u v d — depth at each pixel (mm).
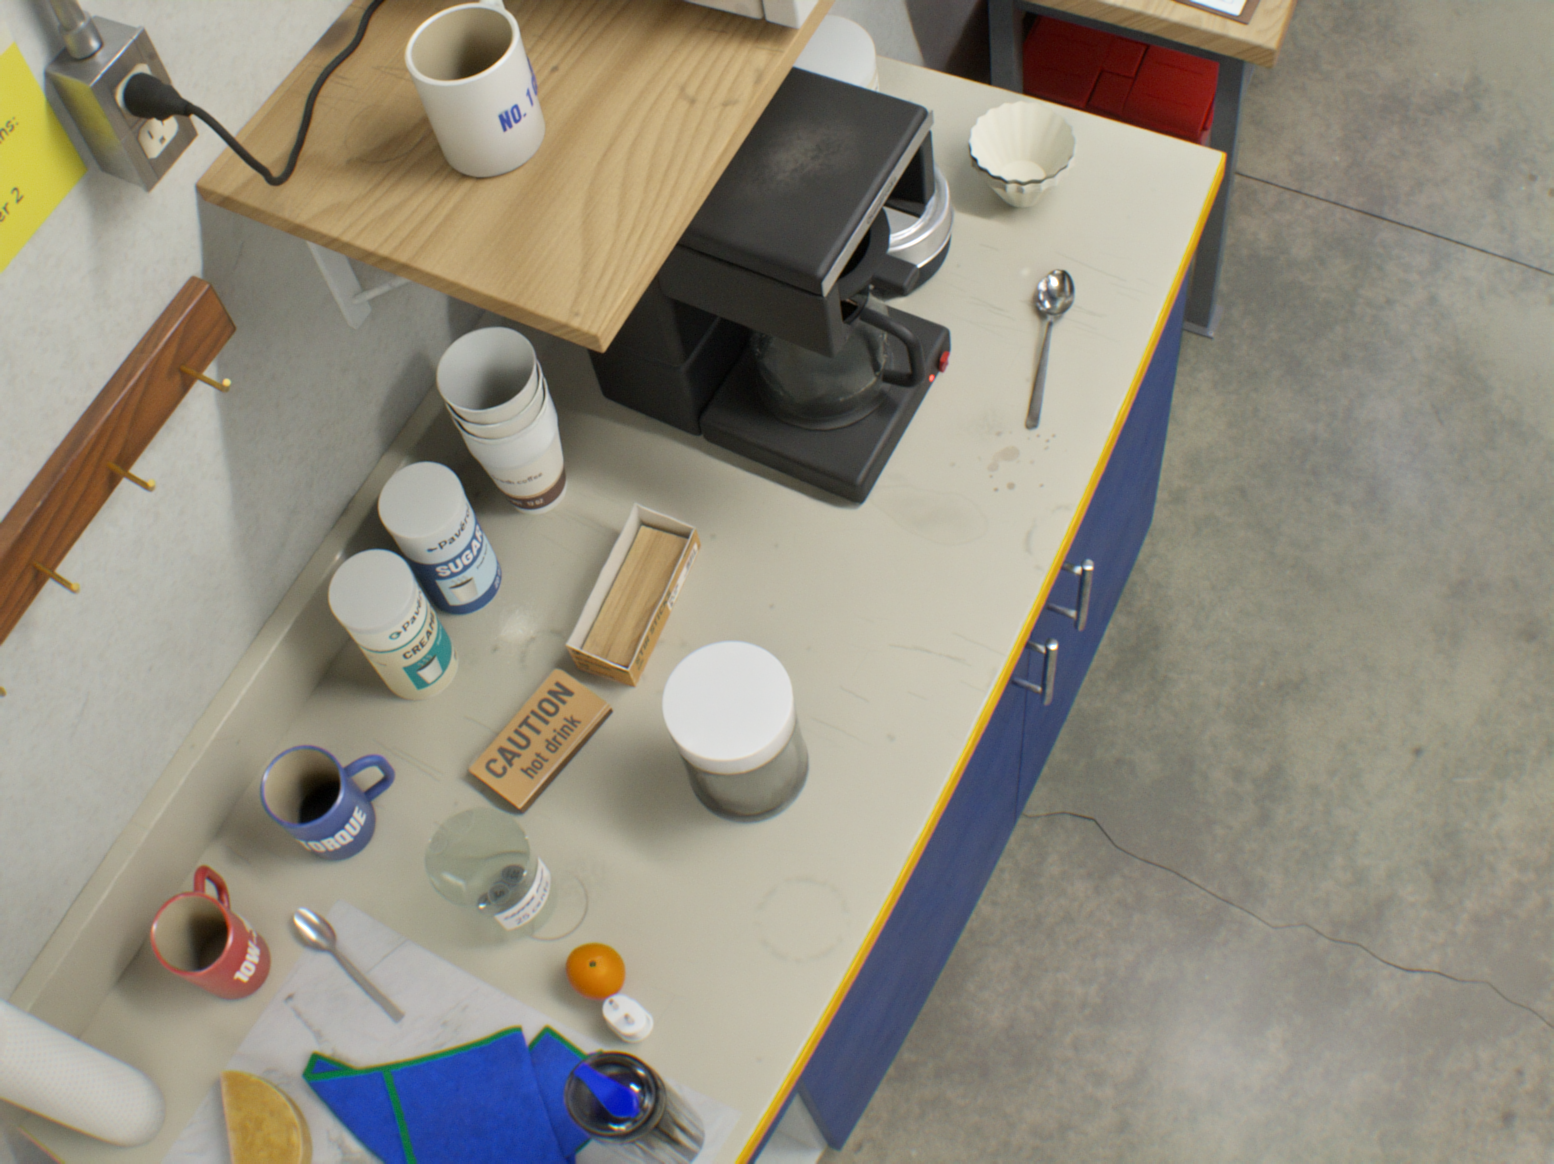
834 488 1495
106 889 1264
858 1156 1860
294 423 1382
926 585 1435
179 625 1310
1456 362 2455
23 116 1015
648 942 1264
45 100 1029
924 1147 1850
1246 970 1911
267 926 1324
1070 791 2152
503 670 1459
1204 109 2407
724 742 1215
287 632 1412
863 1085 1713
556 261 1070
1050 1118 1839
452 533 1407
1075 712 2230
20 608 1100
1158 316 1573
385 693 1464
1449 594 2198
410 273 1100
